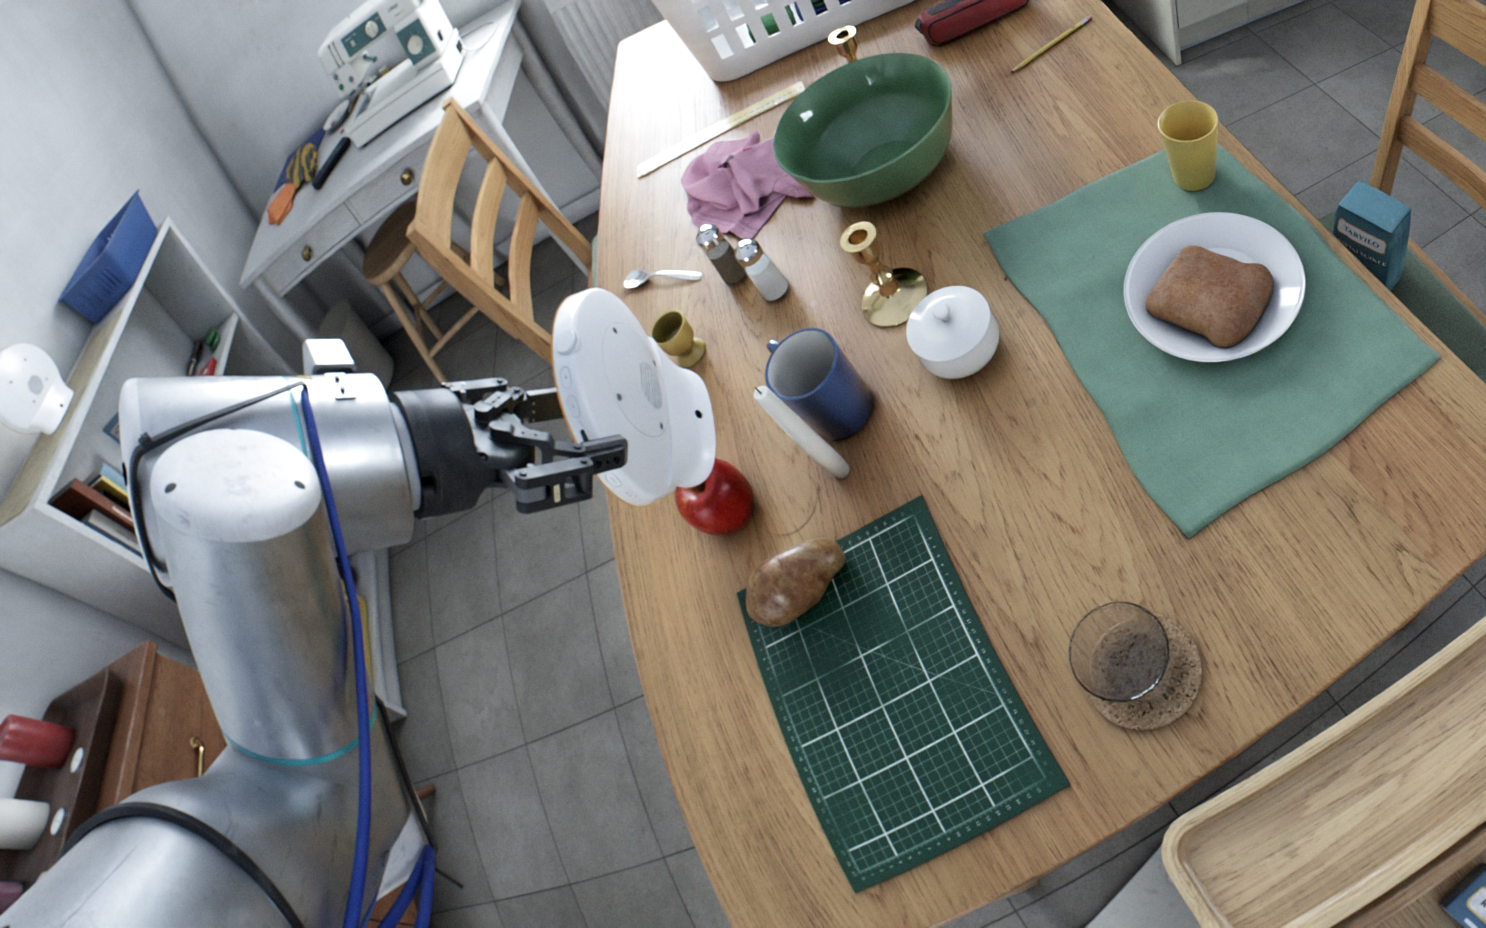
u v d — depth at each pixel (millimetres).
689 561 521
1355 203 1064
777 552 549
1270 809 451
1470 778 470
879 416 670
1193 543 608
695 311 731
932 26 1096
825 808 390
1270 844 430
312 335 736
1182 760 471
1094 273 816
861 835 381
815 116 895
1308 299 804
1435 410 716
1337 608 571
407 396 209
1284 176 1987
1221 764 476
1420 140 1162
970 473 638
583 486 298
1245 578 588
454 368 1243
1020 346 746
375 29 816
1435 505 643
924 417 675
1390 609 571
